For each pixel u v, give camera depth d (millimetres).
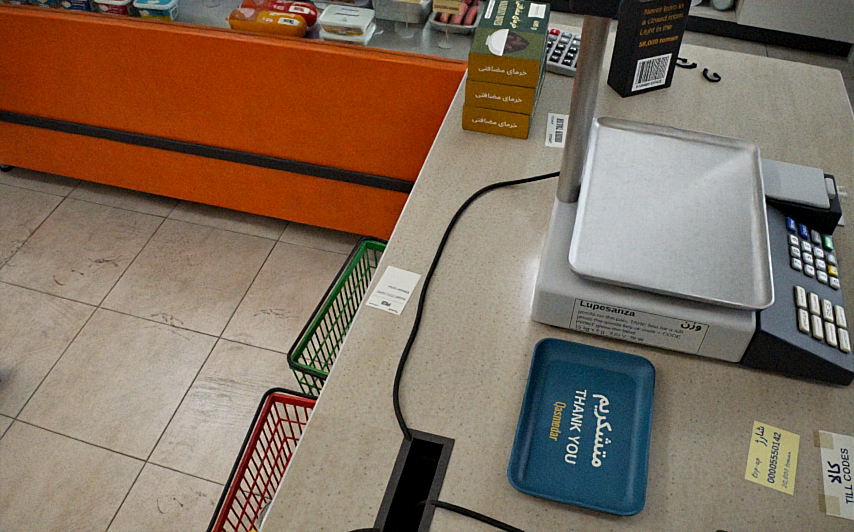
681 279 777
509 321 849
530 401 758
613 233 828
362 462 717
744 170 914
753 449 725
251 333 1988
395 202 1996
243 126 1954
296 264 2180
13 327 1989
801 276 833
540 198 1007
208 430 1767
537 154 1079
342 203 2053
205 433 1761
